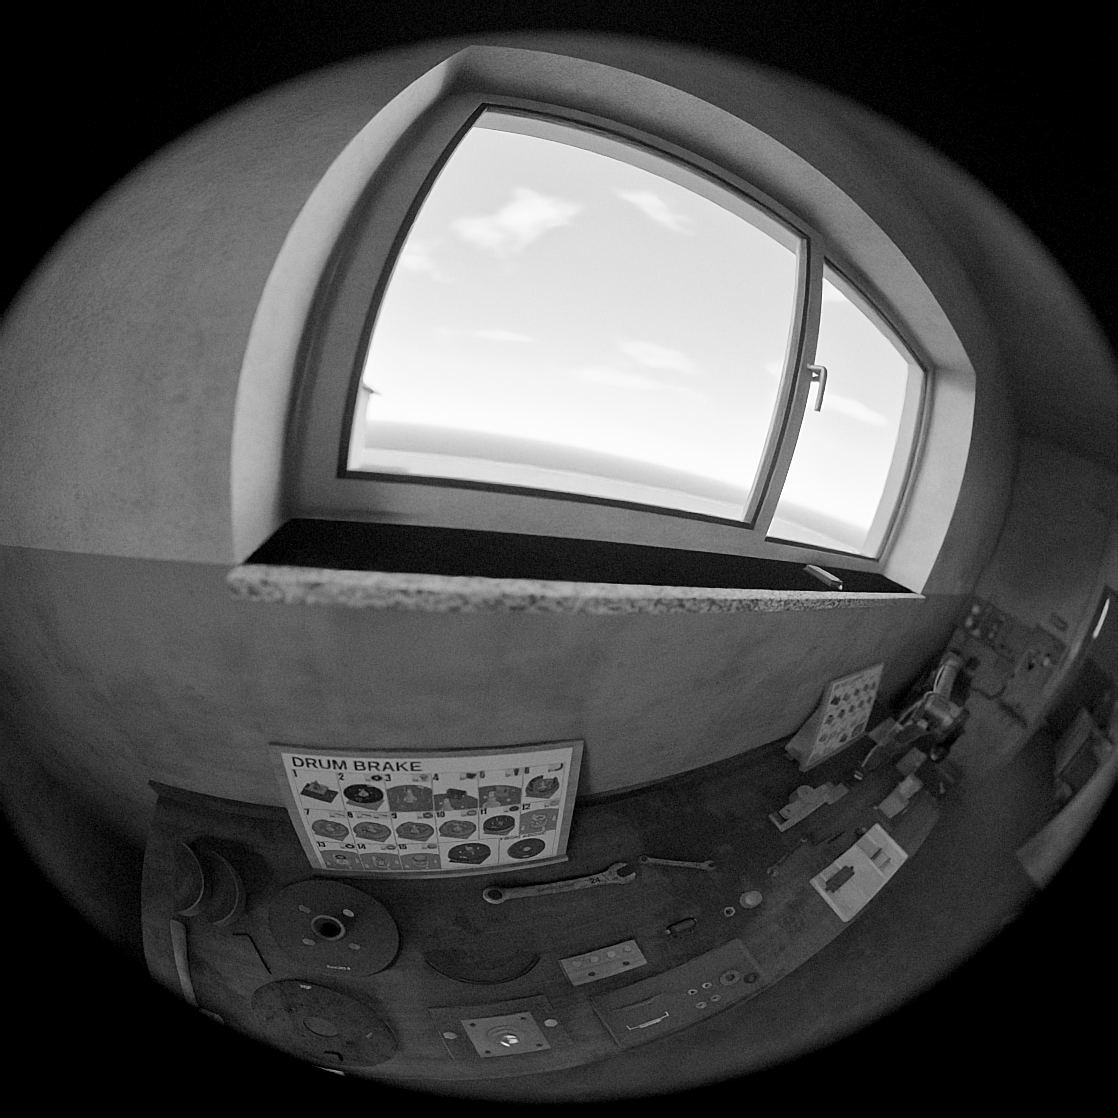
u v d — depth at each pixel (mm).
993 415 681
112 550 215
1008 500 1272
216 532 260
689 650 518
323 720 389
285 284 204
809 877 442
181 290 136
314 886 325
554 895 447
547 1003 199
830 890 381
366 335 339
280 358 271
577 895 451
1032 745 1361
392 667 383
